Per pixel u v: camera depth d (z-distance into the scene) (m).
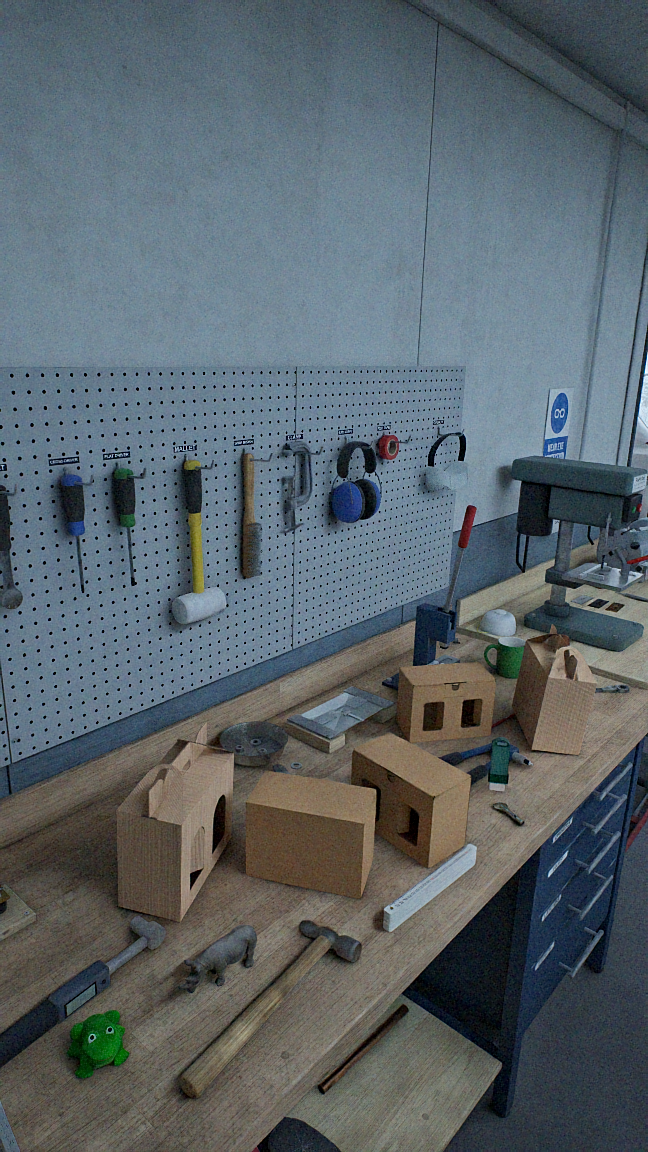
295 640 1.795
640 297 3.029
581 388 2.795
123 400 1.294
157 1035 0.966
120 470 1.293
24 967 1.065
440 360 2.047
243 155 1.403
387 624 2.133
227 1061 0.920
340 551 1.854
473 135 1.938
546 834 1.427
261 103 1.409
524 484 2.392
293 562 1.731
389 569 2.037
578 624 2.371
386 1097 1.643
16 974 1.053
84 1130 0.848
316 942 1.096
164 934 1.113
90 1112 0.868
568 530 2.360
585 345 2.740
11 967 1.065
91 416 1.255
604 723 1.814
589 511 2.270
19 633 1.241
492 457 2.389
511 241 2.193
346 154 1.606
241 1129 0.854
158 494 1.394
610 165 2.576
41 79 1.100
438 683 1.669
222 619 1.593
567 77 2.175
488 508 2.443
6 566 1.168
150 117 1.244
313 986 1.047
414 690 1.659
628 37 2.050
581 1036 2.004
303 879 1.232
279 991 1.011
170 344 1.371
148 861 1.137
